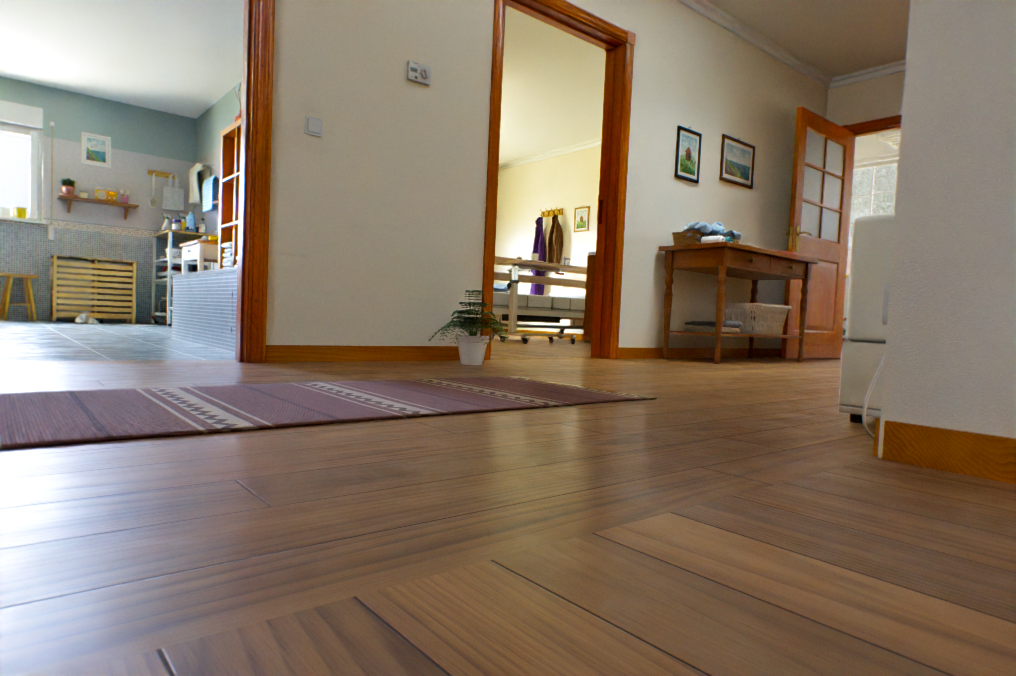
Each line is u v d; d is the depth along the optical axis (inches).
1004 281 42.44
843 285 228.73
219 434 46.04
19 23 195.13
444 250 129.59
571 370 119.51
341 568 23.10
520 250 362.78
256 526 27.12
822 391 99.86
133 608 19.44
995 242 42.83
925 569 25.62
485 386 83.67
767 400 83.77
